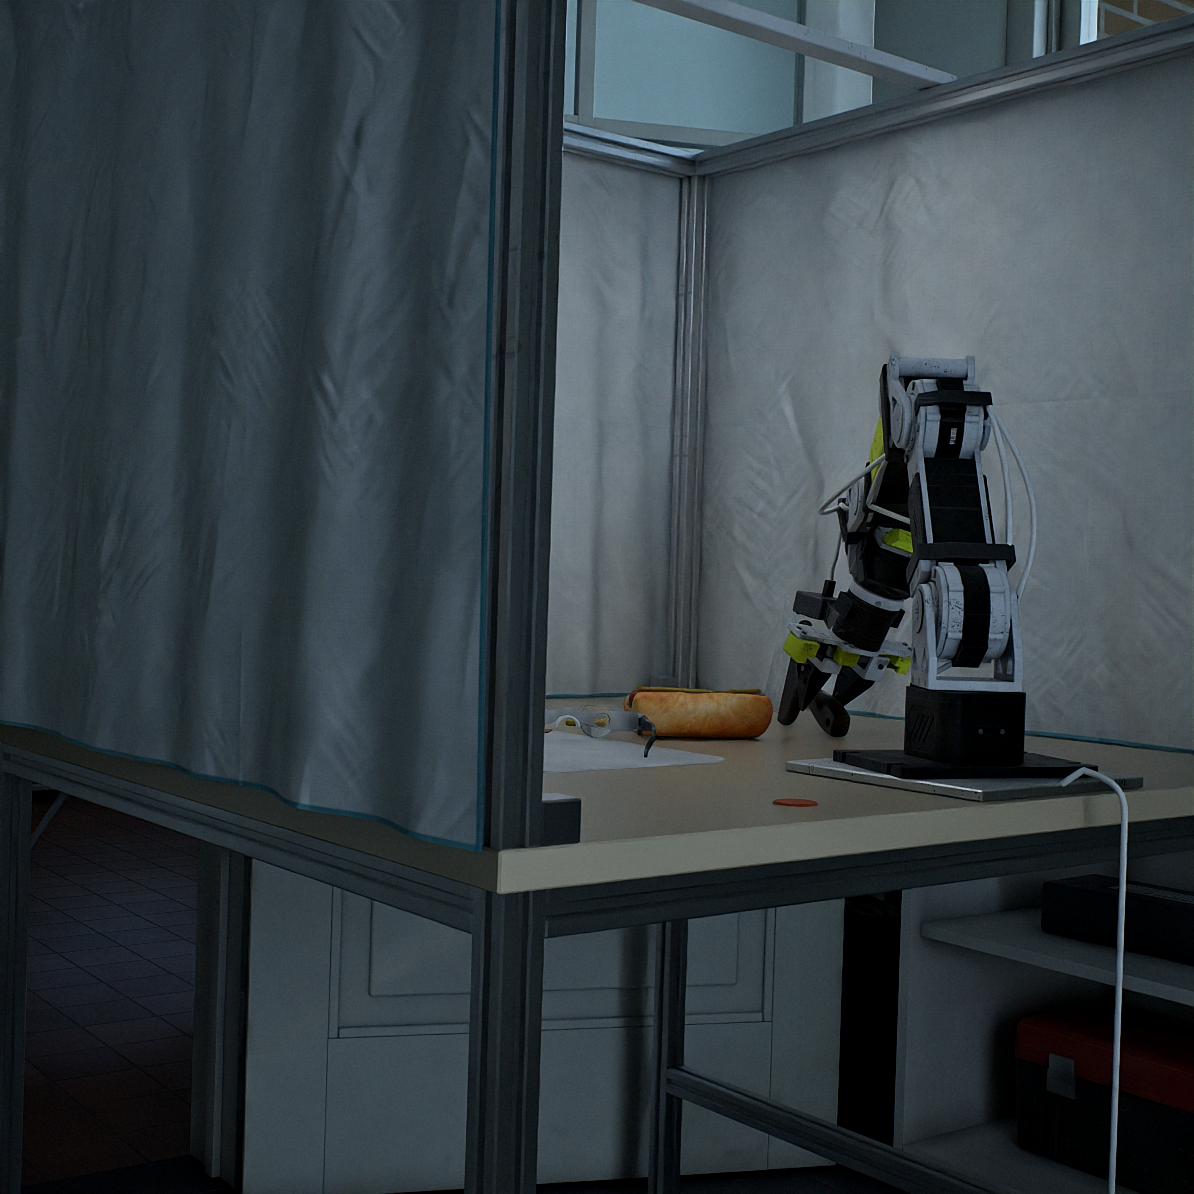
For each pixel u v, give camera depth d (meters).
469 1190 0.963
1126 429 1.726
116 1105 2.634
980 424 1.428
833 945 2.431
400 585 1.001
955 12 2.817
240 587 1.172
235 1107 2.293
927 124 1.941
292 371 1.124
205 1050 2.381
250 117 1.166
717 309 2.228
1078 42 2.698
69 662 1.432
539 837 0.944
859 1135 1.963
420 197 0.988
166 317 1.278
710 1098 2.146
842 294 2.047
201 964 2.399
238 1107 2.292
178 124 1.268
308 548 1.068
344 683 1.042
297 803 1.071
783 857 1.067
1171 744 1.668
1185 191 1.668
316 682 1.058
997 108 1.861
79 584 1.416
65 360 1.477
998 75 1.810
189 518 1.245
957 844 1.190
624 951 2.353
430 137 0.977
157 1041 2.996
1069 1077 2.143
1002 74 1.805
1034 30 2.705
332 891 2.248
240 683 1.173
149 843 5.126
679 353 2.232
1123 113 1.735
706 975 2.385
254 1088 2.224
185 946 3.752
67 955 3.630
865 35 2.418
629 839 0.987
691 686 2.231
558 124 0.938
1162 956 2.055
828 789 1.259
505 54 0.938
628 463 2.200
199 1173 2.339
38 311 1.522
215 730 1.192
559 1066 2.331
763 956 2.413
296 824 1.123
